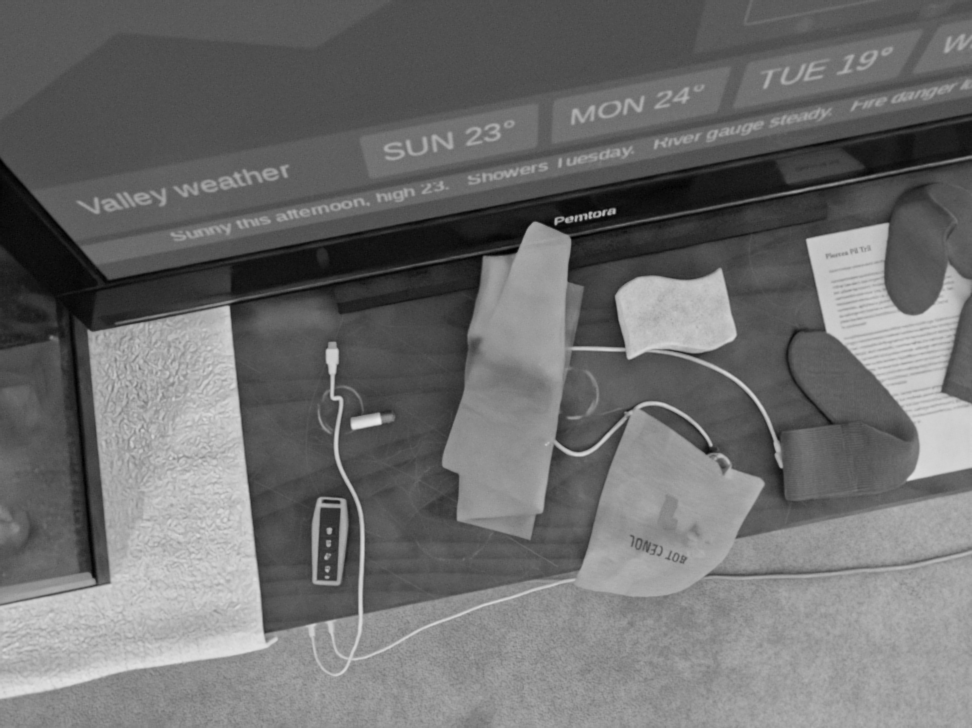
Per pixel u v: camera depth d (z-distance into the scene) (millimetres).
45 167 622
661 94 677
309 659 1384
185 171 654
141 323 853
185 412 838
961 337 843
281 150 653
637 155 744
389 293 847
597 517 821
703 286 827
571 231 826
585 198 779
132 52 544
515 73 625
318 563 811
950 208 863
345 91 610
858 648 1381
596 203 790
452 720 1369
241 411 842
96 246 717
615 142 722
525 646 1385
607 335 851
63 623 810
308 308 857
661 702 1371
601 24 598
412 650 1385
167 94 581
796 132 758
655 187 784
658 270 860
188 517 824
